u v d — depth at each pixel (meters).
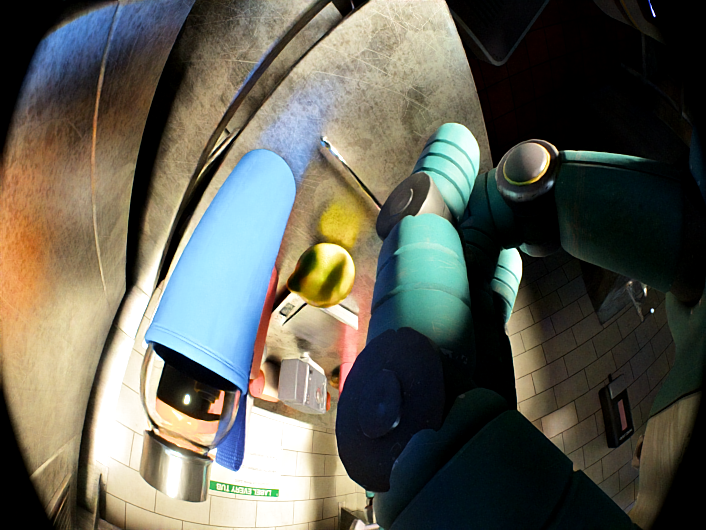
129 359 0.295
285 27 0.109
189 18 0.085
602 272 0.406
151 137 0.146
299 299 0.300
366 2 0.100
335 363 0.521
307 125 0.164
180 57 0.105
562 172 0.051
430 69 0.129
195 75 0.120
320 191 0.208
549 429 0.457
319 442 0.731
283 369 0.418
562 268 0.656
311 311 0.314
